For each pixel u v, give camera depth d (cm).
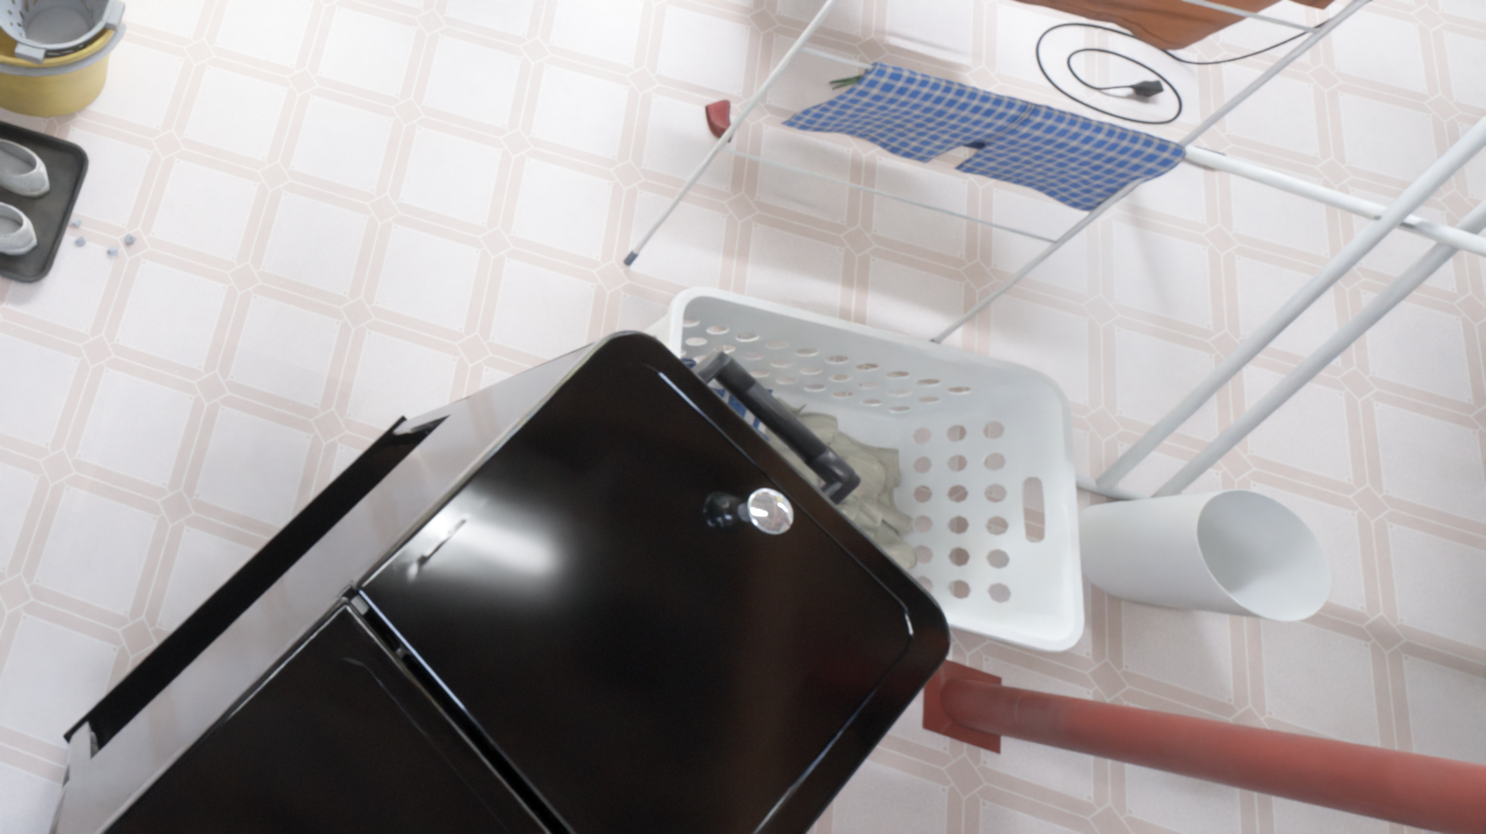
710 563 77.1
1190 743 113.7
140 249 173.9
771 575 76.7
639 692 73.9
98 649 151.3
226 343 168.0
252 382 165.6
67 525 157.7
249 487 159.7
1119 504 152.6
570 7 190.9
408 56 187.2
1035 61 186.5
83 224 175.5
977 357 139.7
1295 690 149.0
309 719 73.3
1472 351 167.0
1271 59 186.6
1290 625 152.1
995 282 171.4
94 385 165.5
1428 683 149.3
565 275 172.0
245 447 161.9
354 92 184.6
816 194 177.2
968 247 173.7
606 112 183.0
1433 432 162.3
